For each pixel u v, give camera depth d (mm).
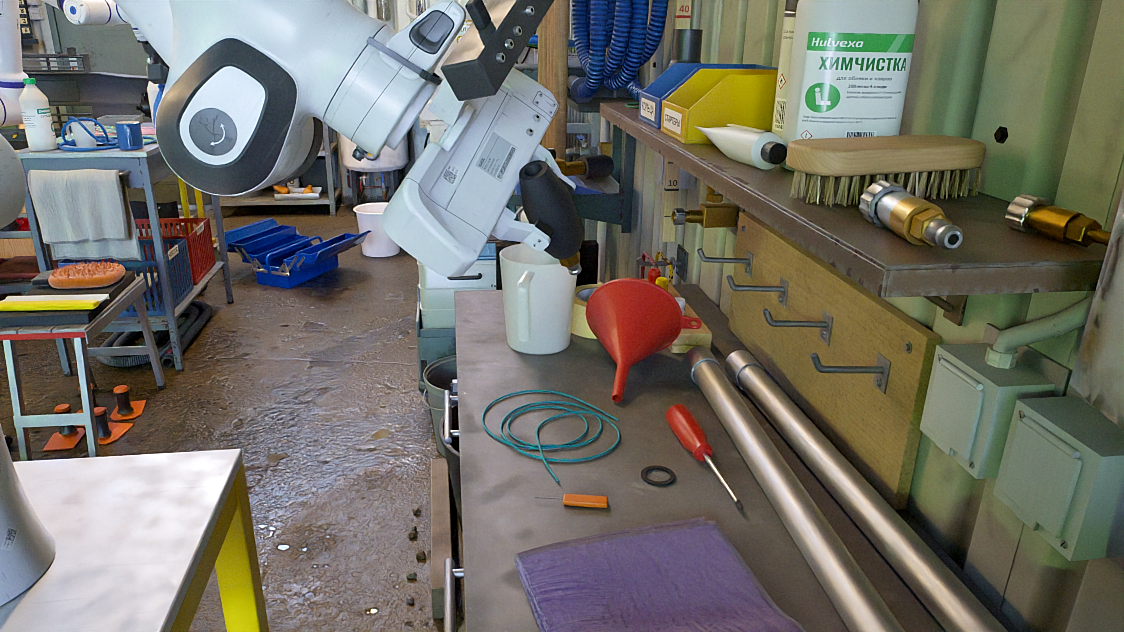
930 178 624
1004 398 582
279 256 4139
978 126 666
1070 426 522
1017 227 528
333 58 549
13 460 2404
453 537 2094
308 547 2042
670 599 645
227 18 534
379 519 2161
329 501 2237
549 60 1532
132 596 655
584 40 1642
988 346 619
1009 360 606
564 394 1013
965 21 678
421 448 2521
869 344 820
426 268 2540
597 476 838
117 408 2721
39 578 673
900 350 763
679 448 895
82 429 2580
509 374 1072
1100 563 552
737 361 1037
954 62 694
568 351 1150
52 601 647
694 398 1014
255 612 919
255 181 567
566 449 889
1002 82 635
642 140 1007
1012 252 480
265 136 548
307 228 5062
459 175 587
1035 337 578
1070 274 469
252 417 2692
